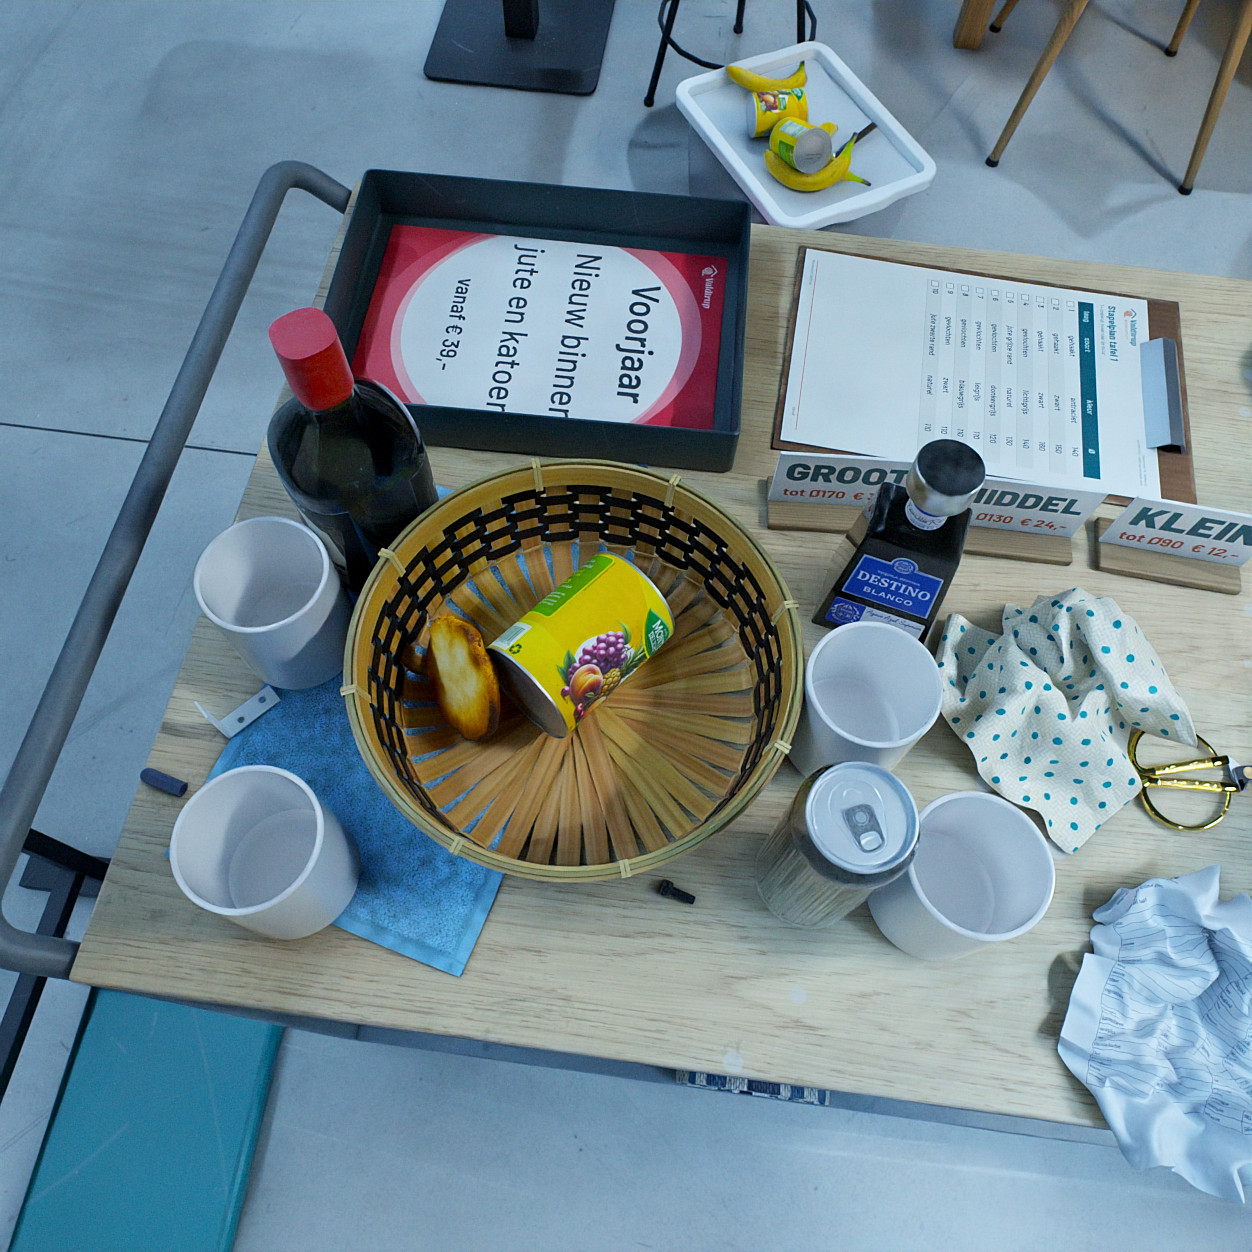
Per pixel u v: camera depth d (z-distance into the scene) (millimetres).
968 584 722
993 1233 1261
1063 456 771
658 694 668
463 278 836
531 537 702
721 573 670
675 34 2323
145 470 711
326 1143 1286
